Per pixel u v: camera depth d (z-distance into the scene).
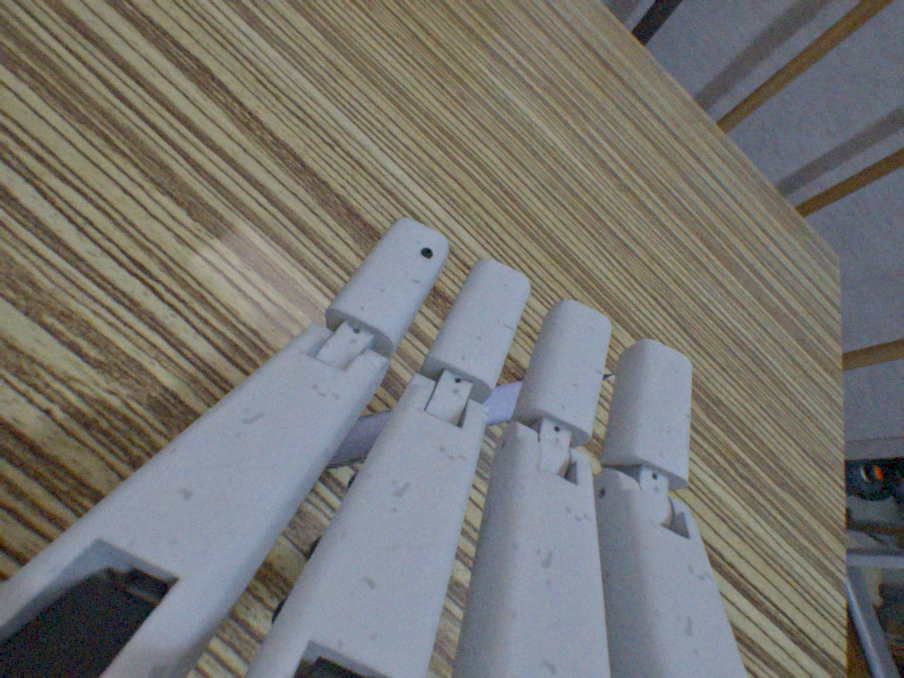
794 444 0.333
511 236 0.274
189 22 0.223
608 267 0.310
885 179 0.697
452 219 0.256
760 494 0.289
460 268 0.243
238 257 0.186
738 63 0.707
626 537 0.056
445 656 0.162
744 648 0.230
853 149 0.695
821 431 0.361
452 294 0.233
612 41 0.490
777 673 0.234
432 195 0.256
